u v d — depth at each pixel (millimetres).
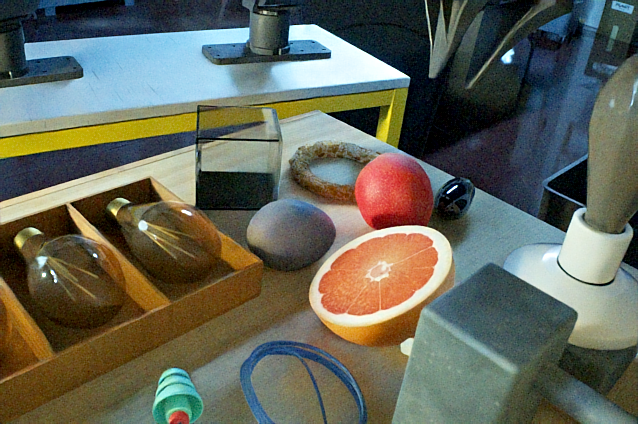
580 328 382
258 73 870
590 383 381
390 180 537
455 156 2887
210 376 404
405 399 338
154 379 397
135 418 368
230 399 389
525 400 313
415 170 546
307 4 1982
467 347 293
